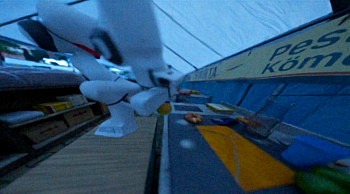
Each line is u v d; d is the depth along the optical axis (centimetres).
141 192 22.9
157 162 86.3
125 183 24.5
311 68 43.6
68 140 103.7
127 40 12.6
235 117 57.3
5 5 129.4
